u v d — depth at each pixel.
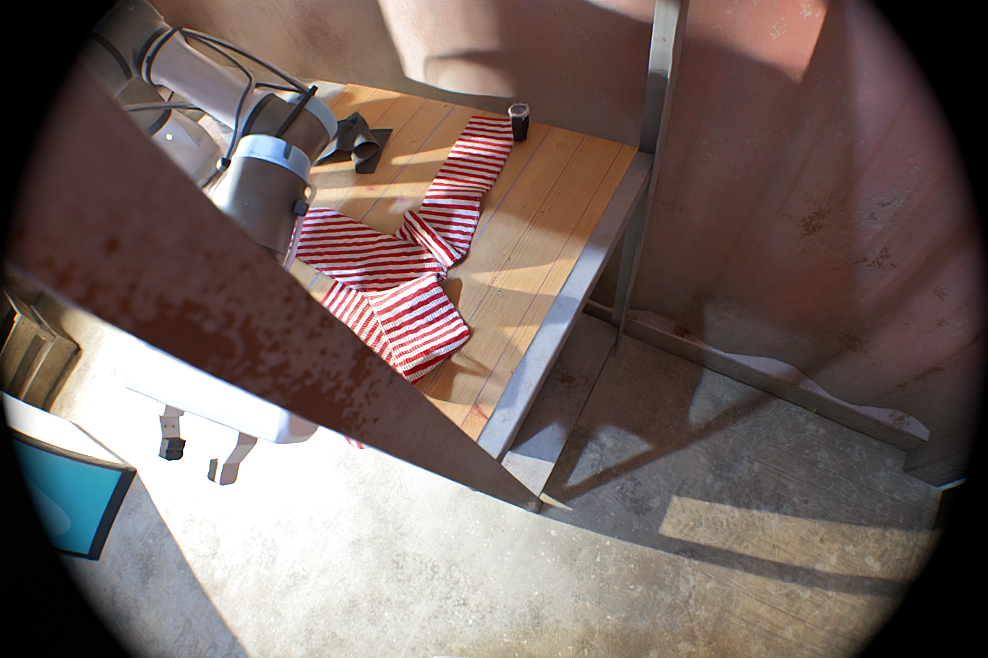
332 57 0.737
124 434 1.192
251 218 0.320
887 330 0.626
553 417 0.891
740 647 0.740
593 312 1.060
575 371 0.927
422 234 0.481
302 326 0.110
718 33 0.422
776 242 0.596
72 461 0.938
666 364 1.020
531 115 0.674
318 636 0.874
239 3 0.736
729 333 0.854
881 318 0.622
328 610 0.896
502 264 0.478
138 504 1.082
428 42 0.607
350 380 0.138
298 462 1.065
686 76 0.477
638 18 0.430
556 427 0.880
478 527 0.930
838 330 0.715
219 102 0.400
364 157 0.586
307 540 0.974
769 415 0.926
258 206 0.323
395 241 0.510
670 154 0.586
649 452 0.939
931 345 0.573
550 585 0.855
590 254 0.465
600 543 0.875
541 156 0.542
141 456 1.148
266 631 0.891
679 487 0.896
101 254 0.063
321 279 0.513
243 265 0.088
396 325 0.452
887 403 0.782
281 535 0.988
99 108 0.054
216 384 0.306
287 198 0.340
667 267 0.828
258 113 0.406
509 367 0.422
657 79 0.430
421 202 0.541
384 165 0.584
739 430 0.924
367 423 0.158
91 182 0.057
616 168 0.512
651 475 0.917
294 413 0.121
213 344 0.089
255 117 0.406
